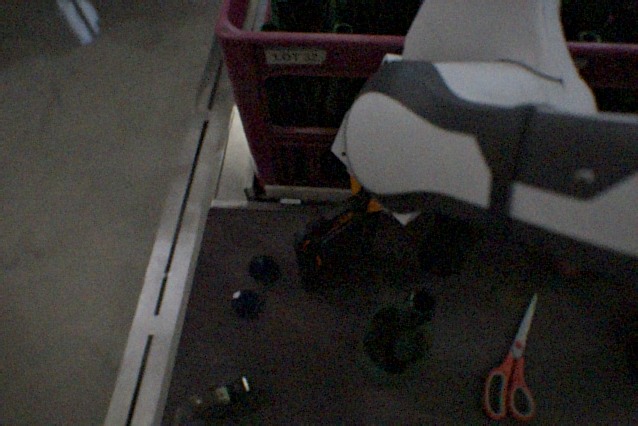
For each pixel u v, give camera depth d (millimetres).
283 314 688
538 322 671
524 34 276
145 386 1241
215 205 792
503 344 657
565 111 182
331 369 645
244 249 744
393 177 251
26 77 1868
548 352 649
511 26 280
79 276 1411
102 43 1962
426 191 236
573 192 166
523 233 191
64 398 1229
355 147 271
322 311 689
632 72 492
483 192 203
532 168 179
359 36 476
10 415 1210
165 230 1487
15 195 1571
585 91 281
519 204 188
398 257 730
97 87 1828
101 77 1856
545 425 601
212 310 693
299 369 646
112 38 1977
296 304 695
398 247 739
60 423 1197
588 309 679
